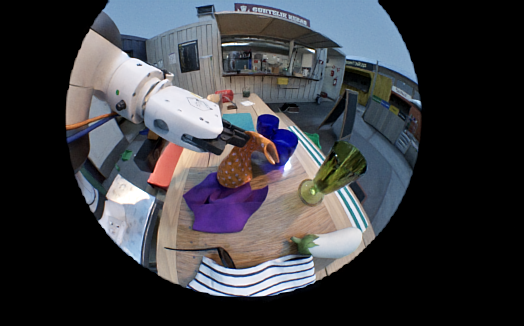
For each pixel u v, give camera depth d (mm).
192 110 102
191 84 2291
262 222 129
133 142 1209
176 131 86
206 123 101
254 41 3326
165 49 1642
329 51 2532
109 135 618
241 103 744
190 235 88
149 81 79
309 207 136
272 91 2735
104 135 497
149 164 83
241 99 842
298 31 1370
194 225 106
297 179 213
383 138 808
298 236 82
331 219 85
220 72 2283
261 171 251
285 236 91
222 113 598
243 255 62
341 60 2450
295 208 145
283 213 140
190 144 101
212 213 133
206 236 94
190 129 91
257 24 1357
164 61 1804
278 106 2661
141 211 113
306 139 757
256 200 174
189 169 249
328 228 69
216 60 2091
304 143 716
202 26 1558
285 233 97
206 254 55
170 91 101
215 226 109
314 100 3104
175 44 1643
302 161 266
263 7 1413
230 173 195
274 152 184
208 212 134
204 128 96
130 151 974
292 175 227
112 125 719
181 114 85
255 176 238
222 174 201
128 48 821
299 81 2672
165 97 85
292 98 2945
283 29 1443
